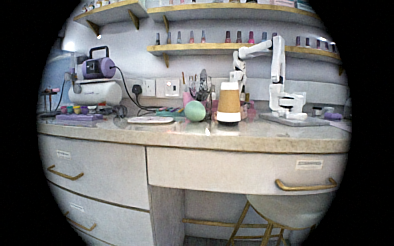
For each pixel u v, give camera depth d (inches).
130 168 13.99
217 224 32.45
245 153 12.20
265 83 27.41
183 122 15.93
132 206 14.82
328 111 23.67
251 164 12.28
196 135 11.44
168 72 31.51
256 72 29.10
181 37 29.90
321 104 28.16
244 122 16.50
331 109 23.24
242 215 25.71
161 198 18.25
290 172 11.94
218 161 12.63
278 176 12.14
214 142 11.34
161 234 18.17
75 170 15.23
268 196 16.17
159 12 25.86
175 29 29.77
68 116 16.06
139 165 13.78
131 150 13.62
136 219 15.09
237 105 14.06
